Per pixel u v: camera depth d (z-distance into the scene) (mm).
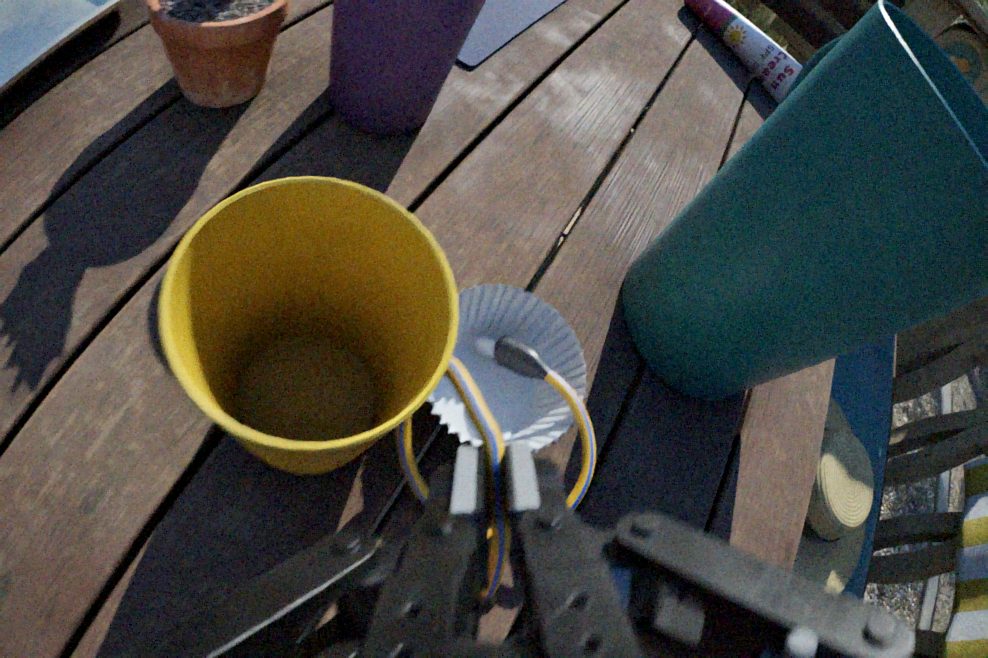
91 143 214
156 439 183
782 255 181
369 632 66
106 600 154
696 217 227
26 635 133
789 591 72
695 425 277
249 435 108
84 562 154
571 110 341
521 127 317
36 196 194
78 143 212
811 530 691
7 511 147
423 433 225
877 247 148
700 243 221
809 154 160
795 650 60
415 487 202
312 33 291
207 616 73
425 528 101
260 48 222
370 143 272
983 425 843
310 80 276
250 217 138
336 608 94
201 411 194
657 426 268
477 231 274
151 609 159
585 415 212
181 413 191
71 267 192
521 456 133
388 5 194
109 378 184
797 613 67
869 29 133
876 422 928
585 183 317
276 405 204
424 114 277
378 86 239
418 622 68
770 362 222
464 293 224
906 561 847
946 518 814
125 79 234
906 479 1007
